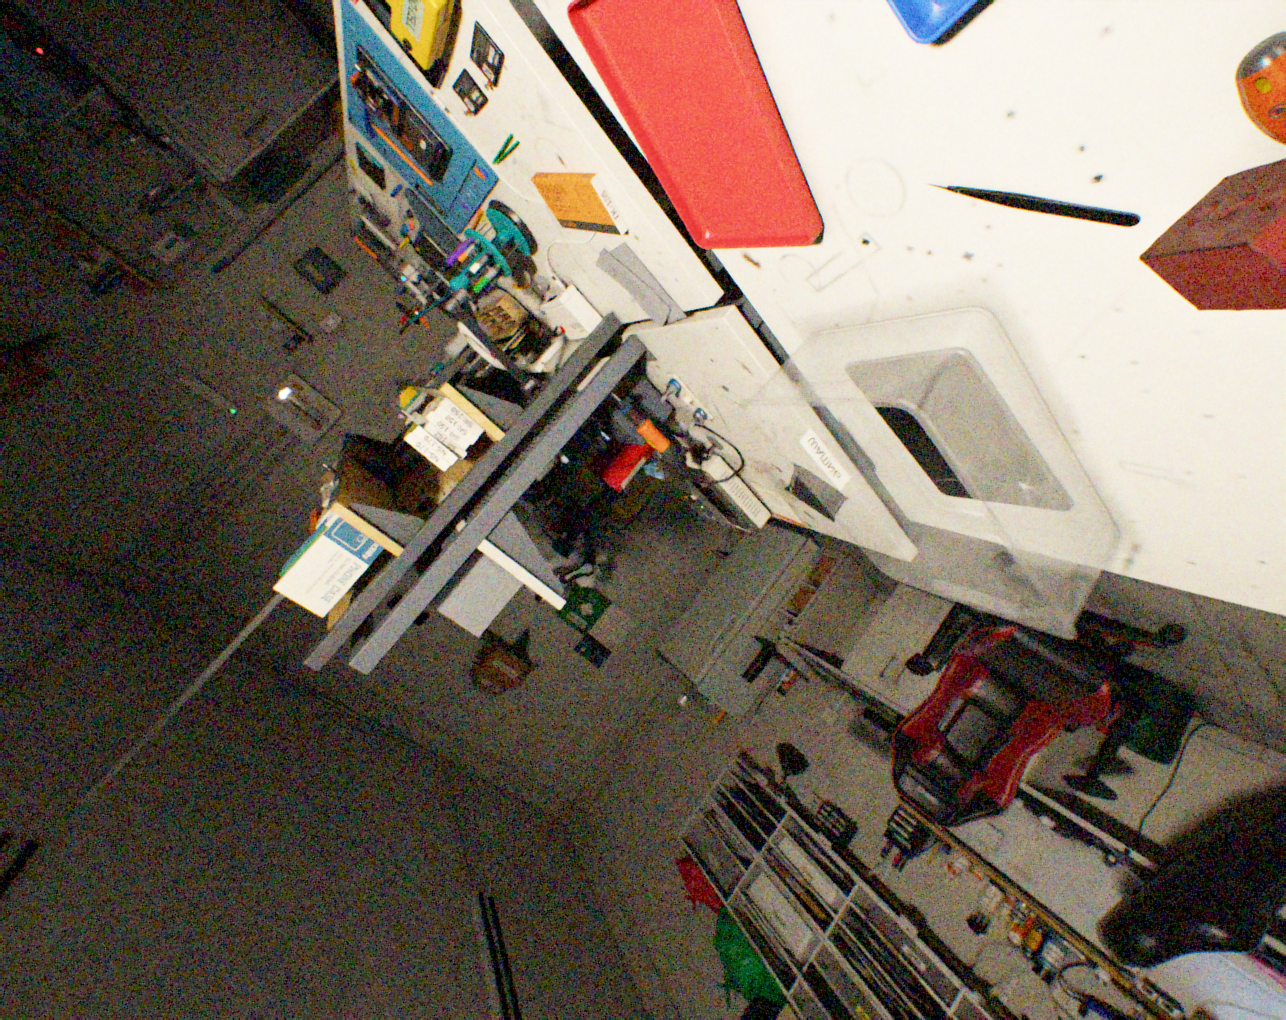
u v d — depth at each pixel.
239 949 2.078
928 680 3.085
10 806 1.998
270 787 2.819
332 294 3.497
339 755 3.431
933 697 2.609
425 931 2.730
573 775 4.852
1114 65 0.335
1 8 2.516
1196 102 0.327
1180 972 2.272
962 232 0.473
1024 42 0.351
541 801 4.763
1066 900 2.561
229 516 3.473
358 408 3.665
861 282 0.595
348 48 1.000
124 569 3.311
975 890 2.775
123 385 3.169
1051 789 2.653
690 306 0.926
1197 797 2.510
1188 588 0.649
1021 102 0.375
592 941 3.653
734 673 4.110
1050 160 0.390
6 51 2.536
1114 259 0.414
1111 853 2.336
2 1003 1.603
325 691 3.882
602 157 0.765
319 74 2.851
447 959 2.683
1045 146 0.386
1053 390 0.543
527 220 1.077
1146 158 0.358
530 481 1.135
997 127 0.395
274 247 3.338
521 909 3.403
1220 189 0.338
